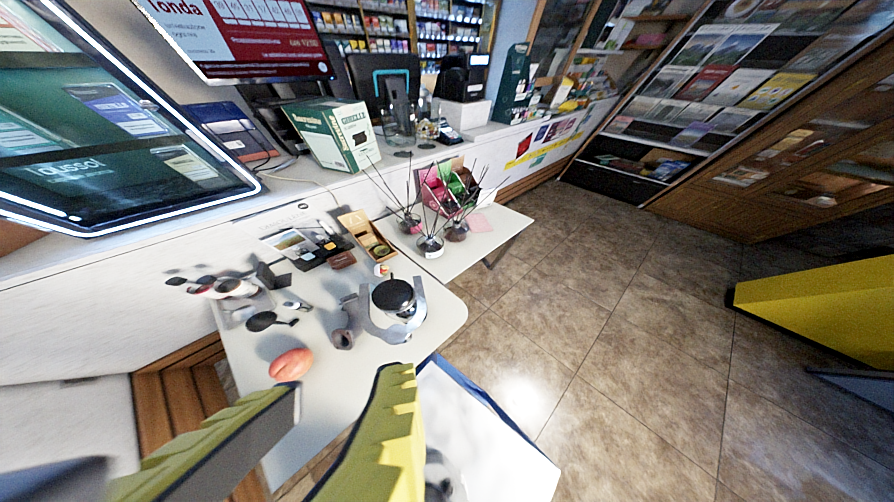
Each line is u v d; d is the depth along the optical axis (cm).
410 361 48.5
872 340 98.9
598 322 124.4
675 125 173.0
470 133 95.7
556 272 151.5
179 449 5.4
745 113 149.5
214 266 59.3
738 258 167.1
